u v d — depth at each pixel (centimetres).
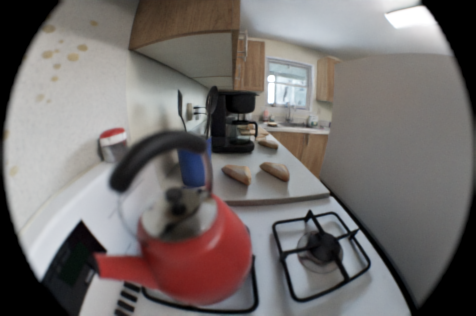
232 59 44.8
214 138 70.2
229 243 13.1
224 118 66.9
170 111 55.8
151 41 20.9
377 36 56.8
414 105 15.0
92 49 9.6
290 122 215.3
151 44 22.5
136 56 25.1
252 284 16.4
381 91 28.2
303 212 35.1
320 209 35.4
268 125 162.5
